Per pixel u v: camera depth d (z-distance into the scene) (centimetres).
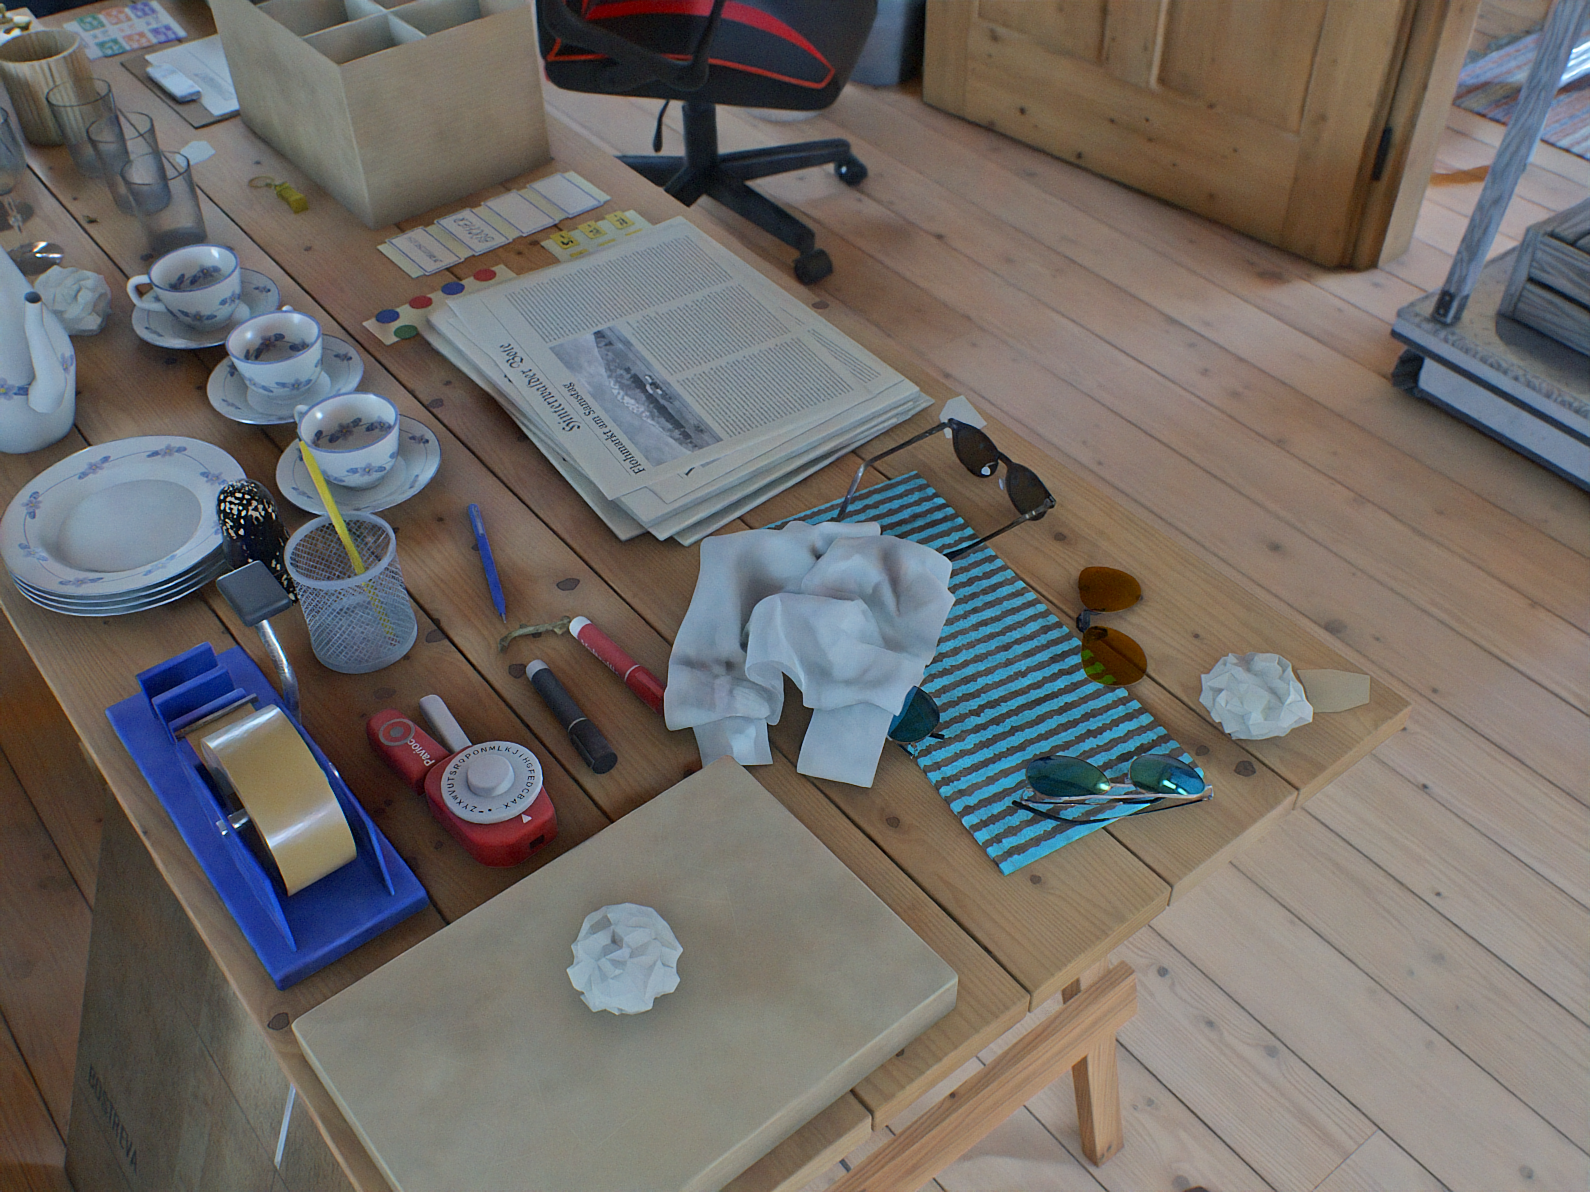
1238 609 127.0
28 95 181.9
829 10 283.3
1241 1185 171.0
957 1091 150.2
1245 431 265.8
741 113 350.3
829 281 300.9
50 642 126.3
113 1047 156.8
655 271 159.1
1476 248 248.6
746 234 313.6
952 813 112.5
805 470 139.6
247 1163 134.8
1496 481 255.4
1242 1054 182.3
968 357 282.3
